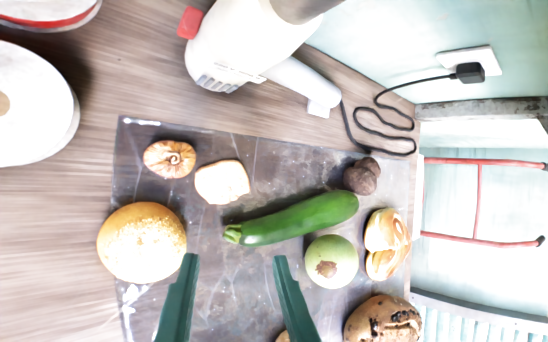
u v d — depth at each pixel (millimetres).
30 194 76
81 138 102
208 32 127
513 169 1193
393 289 533
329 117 361
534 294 1077
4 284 60
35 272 75
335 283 288
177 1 151
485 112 515
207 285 193
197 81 168
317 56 327
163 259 139
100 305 106
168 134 164
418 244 1396
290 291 140
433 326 1250
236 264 227
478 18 249
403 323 431
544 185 1116
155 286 147
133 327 124
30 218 75
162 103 157
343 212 328
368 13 249
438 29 278
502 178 1214
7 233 64
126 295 124
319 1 111
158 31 143
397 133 535
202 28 132
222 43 128
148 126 147
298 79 245
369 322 373
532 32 260
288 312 123
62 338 81
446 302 1207
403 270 573
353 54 351
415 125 604
